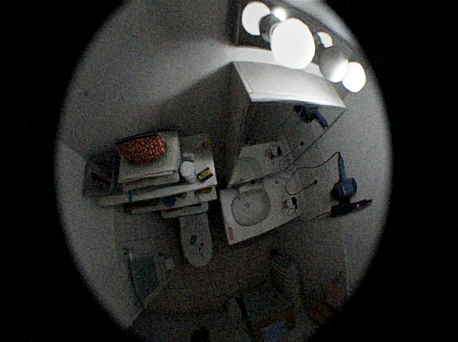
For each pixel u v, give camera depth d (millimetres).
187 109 371
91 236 293
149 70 216
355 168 417
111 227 451
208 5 135
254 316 761
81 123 208
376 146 268
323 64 158
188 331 833
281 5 119
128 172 310
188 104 354
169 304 1180
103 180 324
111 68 159
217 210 1762
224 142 606
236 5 134
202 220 1346
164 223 1256
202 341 642
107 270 316
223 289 1354
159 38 164
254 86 224
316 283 683
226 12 152
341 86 339
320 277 649
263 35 174
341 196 476
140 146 276
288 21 101
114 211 506
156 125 383
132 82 219
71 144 233
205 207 1018
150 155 296
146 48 169
